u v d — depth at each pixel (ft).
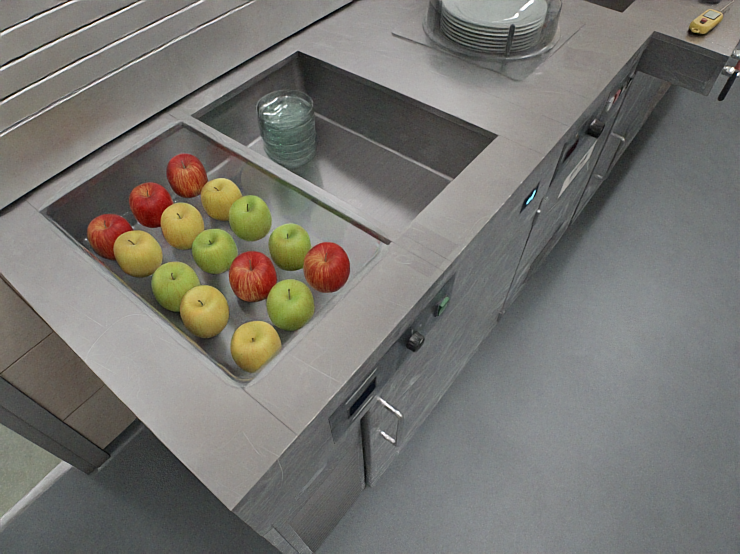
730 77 3.700
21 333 3.243
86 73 2.628
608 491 4.380
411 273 2.318
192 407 1.937
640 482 4.417
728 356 5.163
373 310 2.198
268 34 3.490
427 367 3.223
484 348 5.289
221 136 2.967
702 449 4.577
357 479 3.466
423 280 2.293
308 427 1.908
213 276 3.007
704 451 4.564
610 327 5.414
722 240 6.151
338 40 3.641
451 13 3.477
